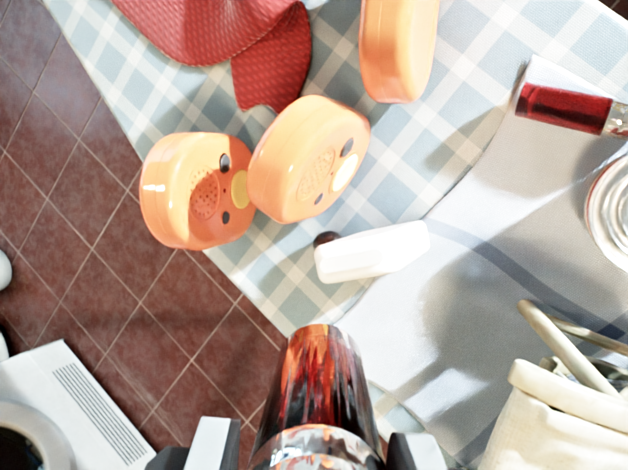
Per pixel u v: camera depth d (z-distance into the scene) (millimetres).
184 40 500
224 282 1571
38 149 1816
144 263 1685
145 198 383
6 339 1996
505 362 420
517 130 397
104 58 547
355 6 436
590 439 253
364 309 462
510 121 398
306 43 454
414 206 435
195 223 399
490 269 417
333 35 447
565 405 255
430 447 88
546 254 399
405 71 349
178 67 512
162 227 388
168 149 385
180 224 384
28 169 1846
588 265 388
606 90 372
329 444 86
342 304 471
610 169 339
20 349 1970
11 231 1917
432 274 435
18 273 1927
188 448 88
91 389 1770
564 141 386
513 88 396
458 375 436
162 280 1664
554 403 257
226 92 494
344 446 86
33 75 1786
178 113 518
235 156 445
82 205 1763
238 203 451
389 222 445
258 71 474
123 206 1693
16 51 1805
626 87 367
